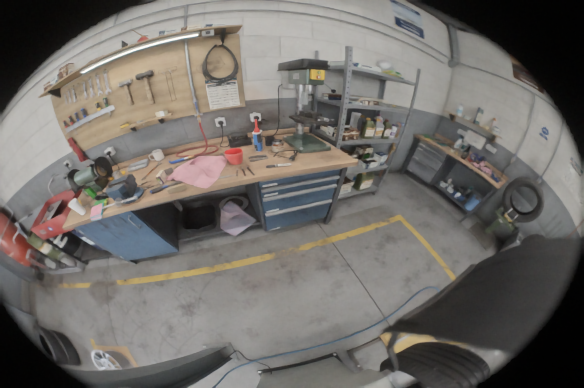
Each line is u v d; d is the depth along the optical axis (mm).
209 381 558
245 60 795
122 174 964
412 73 1036
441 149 1595
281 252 1536
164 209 1401
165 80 734
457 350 188
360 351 796
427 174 2006
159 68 626
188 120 1099
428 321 225
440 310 245
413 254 1434
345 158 1094
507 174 1097
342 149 1669
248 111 1198
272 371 687
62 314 616
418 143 1935
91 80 410
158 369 248
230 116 1190
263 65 868
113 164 1113
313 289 1263
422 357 260
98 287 1093
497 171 1221
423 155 1938
